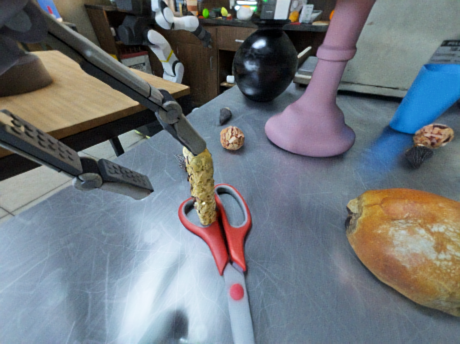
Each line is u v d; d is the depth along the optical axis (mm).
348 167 283
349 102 476
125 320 142
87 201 222
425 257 137
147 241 187
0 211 1230
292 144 293
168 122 98
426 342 141
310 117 287
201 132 349
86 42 66
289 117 304
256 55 377
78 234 191
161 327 139
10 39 57
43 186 1390
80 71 534
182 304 149
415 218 153
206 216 178
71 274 164
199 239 189
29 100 377
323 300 155
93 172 99
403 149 322
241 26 1579
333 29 239
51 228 196
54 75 495
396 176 271
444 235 138
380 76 460
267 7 1565
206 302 150
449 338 144
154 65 2834
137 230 195
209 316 144
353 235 176
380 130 370
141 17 1441
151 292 155
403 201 163
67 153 91
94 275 164
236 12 1800
